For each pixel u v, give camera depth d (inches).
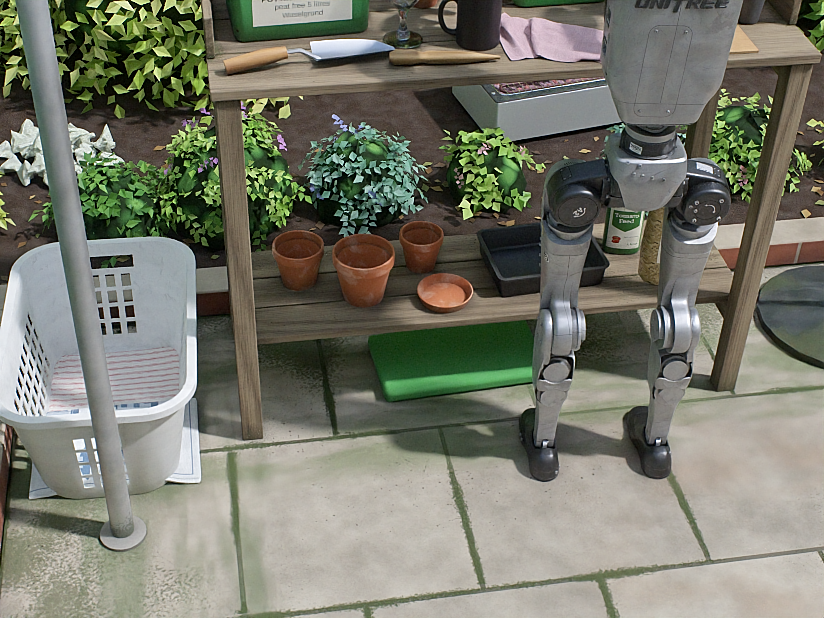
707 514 101.14
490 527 99.54
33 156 137.00
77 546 97.06
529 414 108.34
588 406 110.72
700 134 112.51
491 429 108.18
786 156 97.76
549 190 89.41
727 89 152.41
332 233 126.98
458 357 113.46
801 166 139.03
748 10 94.86
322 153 130.91
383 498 101.69
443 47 91.64
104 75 139.53
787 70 93.47
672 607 93.80
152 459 98.56
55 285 110.88
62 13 141.71
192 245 124.83
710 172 88.53
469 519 100.07
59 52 142.87
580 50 91.47
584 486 103.23
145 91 148.74
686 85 81.56
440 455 105.60
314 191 131.21
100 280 111.66
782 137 96.58
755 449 107.05
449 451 105.99
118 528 96.40
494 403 110.79
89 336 84.75
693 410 110.67
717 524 100.33
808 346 116.39
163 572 95.28
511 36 92.16
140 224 123.32
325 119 144.61
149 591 93.85
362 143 126.25
